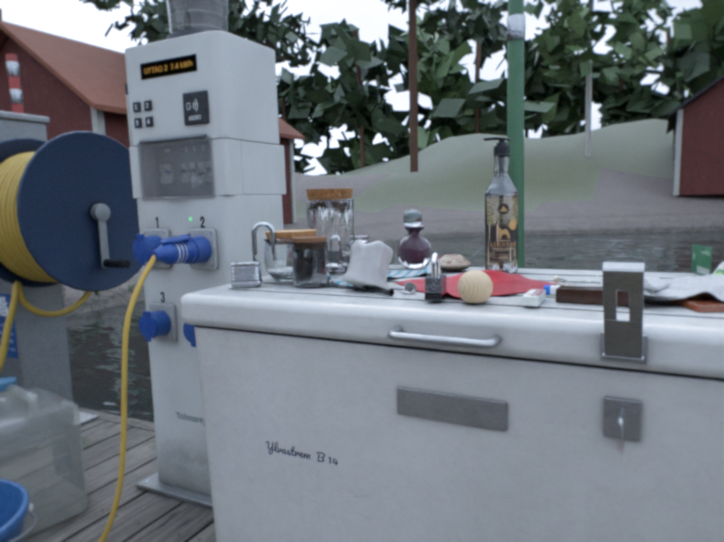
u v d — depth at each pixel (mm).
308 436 930
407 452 848
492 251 1099
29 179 1454
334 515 930
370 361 854
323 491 933
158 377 1414
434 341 744
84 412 2011
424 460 837
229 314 953
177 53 1254
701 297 759
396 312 814
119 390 3641
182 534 1249
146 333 1335
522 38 2261
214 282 1291
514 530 789
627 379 691
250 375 967
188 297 997
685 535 689
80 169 1579
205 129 1246
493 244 1096
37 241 1477
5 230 1534
